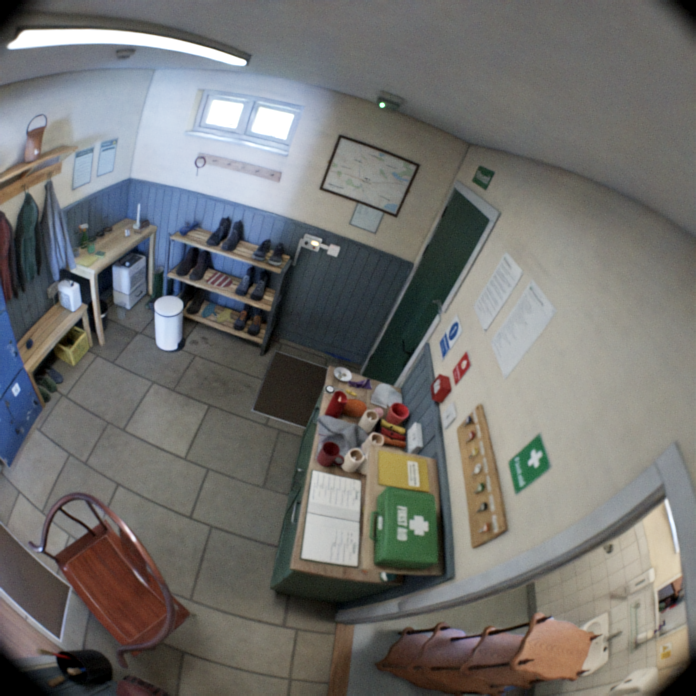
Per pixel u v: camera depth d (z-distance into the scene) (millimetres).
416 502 1004
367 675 1159
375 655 1306
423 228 2612
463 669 762
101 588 778
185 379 2540
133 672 604
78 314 1982
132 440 1925
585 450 601
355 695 1000
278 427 2548
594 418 610
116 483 1628
